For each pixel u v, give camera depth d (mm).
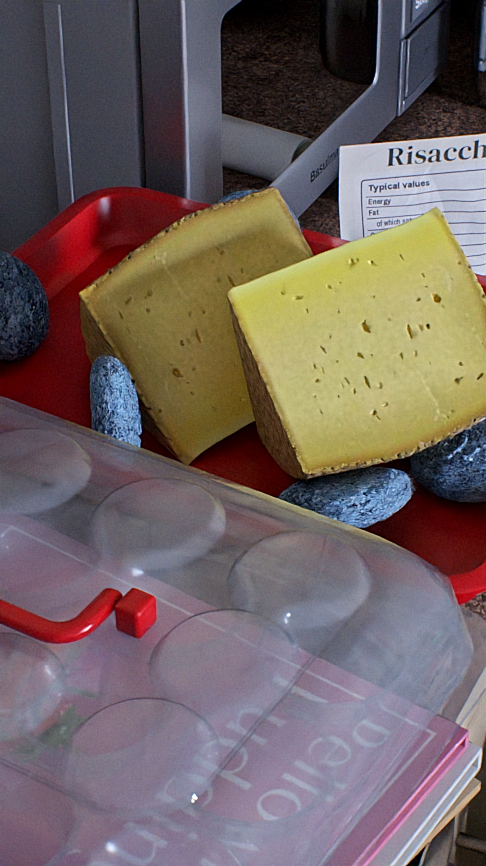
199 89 1129
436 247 917
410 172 1110
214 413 957
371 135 1418
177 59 1102
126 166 1165
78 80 1145
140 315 948
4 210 1233
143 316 949
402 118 1493
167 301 952
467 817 1248
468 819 1253
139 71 1123
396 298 909
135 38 1110
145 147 1149
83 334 996
